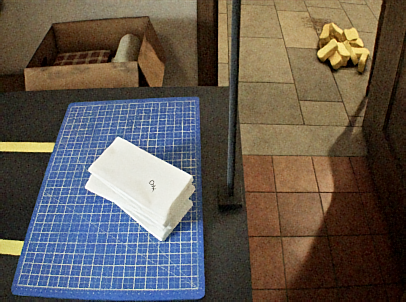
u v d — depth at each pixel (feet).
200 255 2.681
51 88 4.665
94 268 2.597
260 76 9.099
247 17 11.337
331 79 9.037
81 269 2.588
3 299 2.396
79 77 4.631
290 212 6.302
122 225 2.861
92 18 5.913
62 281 2.515
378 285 5.276
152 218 2.696
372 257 5.615
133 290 2.488
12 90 6.103
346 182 6.727
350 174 6.861
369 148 6.981
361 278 5.377
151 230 2.807
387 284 5.271
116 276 2.559
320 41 10.057
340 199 6.457
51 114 3.840
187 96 4.002
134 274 2.573
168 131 3.604
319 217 6.208
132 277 2.556
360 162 7.073
